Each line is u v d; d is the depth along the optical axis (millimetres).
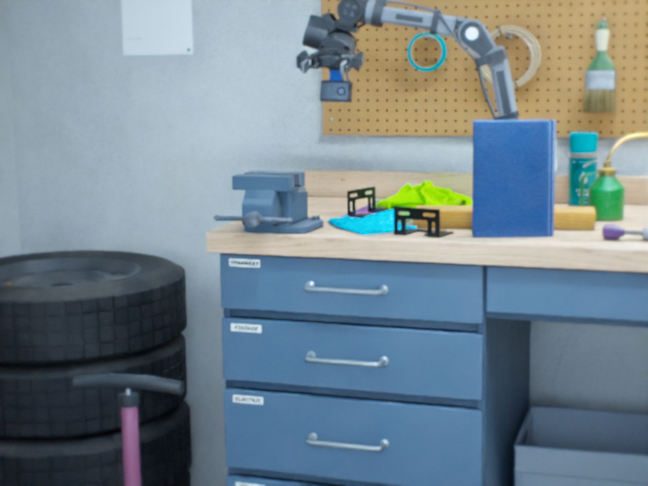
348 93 2597
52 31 3309
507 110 2599
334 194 3064
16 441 2815
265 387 2572
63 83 3324
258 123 3151
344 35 2594
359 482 2535
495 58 2568
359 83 3018
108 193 3333
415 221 2522
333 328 2478
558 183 2872
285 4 3074
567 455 2605
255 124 3154
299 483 2568
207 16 3150
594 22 2805
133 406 2377
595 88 2767
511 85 2596
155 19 3199
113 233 3348
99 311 2755
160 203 3284
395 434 2470
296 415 2538
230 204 3215
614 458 2572
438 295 2391
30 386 2753
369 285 2436
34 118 3372
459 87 2935
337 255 2431
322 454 2532
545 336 2989
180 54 3193
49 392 2762
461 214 2501
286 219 2346
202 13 3153
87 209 3363
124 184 3312
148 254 3206
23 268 3148
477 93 2923
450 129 2960
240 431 2588
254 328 2537
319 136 3101
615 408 2960
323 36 2631
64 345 2738
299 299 2492
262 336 2534
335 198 3039
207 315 3292
